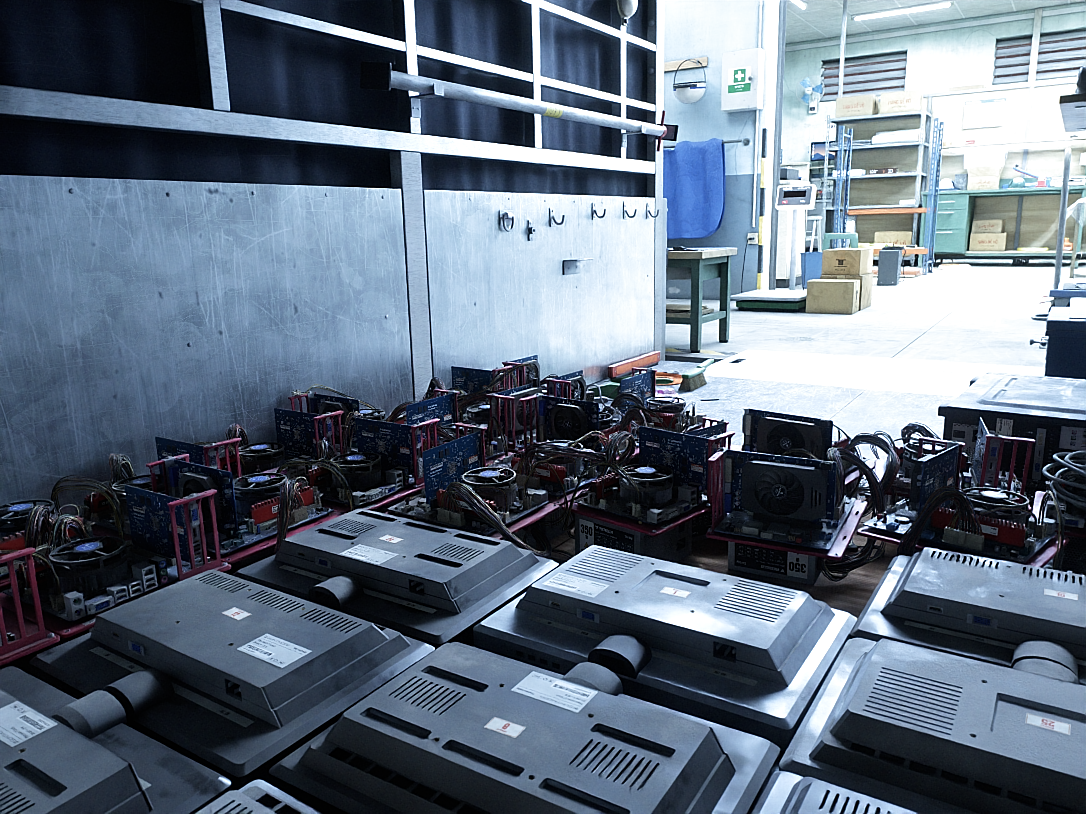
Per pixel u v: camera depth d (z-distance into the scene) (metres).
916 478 1.258
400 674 0.826
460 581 1.059
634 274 3.192
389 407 2.099
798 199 5.505
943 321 4.543
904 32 11.515
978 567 1.044
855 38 11.869
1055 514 1.274
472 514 1.349
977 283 7.028
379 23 2.007
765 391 2.796
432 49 2.104
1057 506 1.138
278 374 1.792
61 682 0.911
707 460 1.393
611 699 0.774
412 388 2.166
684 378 2.825
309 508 1.393
